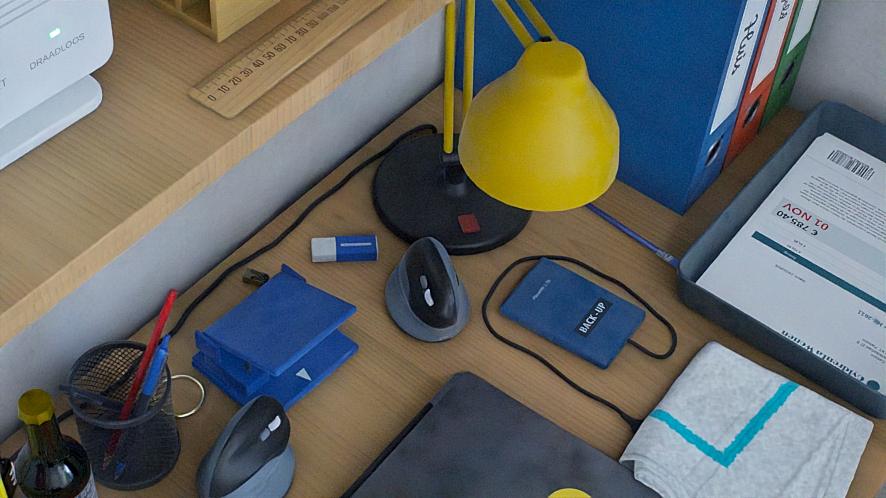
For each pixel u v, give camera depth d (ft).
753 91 4.419
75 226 2.399
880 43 4.536
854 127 4.691
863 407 3.952
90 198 2.446
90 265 2.394
